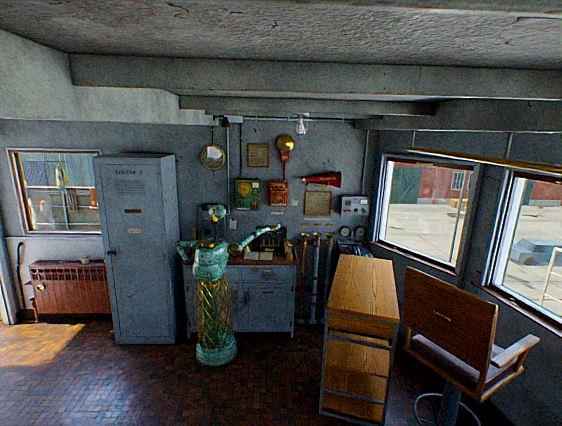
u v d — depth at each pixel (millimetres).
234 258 3270
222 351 2984
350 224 3575
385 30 506
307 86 767
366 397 2397
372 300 2365
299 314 3712
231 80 757
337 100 1721
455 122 1563
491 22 458
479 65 754
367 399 2382
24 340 3317
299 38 563
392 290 2519
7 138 3178
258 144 3286
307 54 683
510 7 225
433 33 516
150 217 2947
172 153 3285
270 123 3248
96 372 2913
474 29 491
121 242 2999
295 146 3320
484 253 2580
